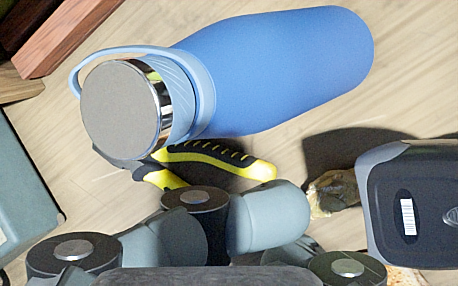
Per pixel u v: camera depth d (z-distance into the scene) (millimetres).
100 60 615
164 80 266
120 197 644
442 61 454
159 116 259
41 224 653
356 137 501
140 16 579
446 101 459
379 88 482
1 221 627
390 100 480
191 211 113
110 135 274
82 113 279
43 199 671
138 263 100
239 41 321
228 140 562
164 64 276
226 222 117
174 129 272
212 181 581
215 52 305
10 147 673
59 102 656
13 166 664
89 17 571
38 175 698
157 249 104
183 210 113
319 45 380
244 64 313
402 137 482
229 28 330
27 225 640
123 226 651
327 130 512
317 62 372
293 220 122
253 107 322
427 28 454
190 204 116
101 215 663
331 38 399
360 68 447
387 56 473
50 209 671
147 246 103
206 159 560
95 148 627
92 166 653
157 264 103
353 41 430
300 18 387
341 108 501
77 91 309
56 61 626
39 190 673
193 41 310
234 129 325
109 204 654
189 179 594
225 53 309
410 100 472
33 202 660
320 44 381
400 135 482
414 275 483
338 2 483
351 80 440
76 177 669
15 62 621
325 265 130
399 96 476
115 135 273
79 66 312
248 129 337
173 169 601
